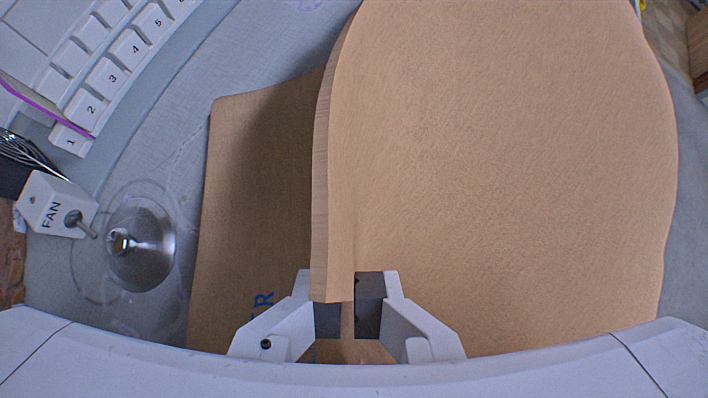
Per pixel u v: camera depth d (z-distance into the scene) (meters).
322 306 0.083
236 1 0.222
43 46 0.200
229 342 0.109
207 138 0.196
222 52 0.214
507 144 0.116
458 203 0.120
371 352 0.104
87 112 0.169
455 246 0.118
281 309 0.075
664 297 1.022
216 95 0.204
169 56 0.206
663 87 0.098
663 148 0.095
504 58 0.114
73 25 0.219
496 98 0.116
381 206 0.117
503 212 0.115
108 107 0.187
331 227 0.066
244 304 0.122
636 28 0.107
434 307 0.115
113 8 0.194
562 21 0.110
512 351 0.099
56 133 0.153
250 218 0.154
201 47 0.215
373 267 0.123
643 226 0.094
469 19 0.115
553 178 0.110
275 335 0.064
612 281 0.093
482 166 0.118
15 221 0.158
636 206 0.096
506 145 0.116
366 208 0.113
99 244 0.175
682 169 1.199
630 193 0.098
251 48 0.215
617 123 0.103
